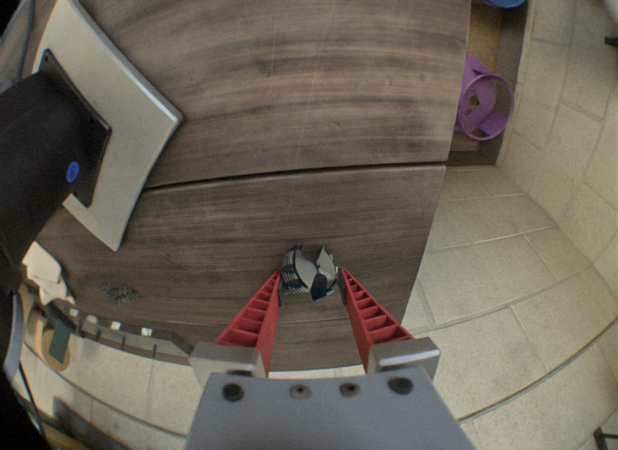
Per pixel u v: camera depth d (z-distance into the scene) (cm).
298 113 11.3
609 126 43.5
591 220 54.2
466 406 30.1
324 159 13.1
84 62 5.2
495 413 27.9
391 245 18.4
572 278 50.7
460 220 71.2
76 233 11.5
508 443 22.4
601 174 49.3
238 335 8.4
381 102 11.7
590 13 35.4
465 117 73.4
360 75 10.7
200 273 16.8
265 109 10.8
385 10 8.9
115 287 16.4
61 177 5.5
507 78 84.7
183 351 23.5
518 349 37.7
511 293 49.3
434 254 60.1
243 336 8.3
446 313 46.4
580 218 58.8
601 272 49.1
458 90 11.9
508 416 26.8
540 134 73.3
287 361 31.4
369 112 12.0
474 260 58.3
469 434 25.8
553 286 49.8
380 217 16.4
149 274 16.0
